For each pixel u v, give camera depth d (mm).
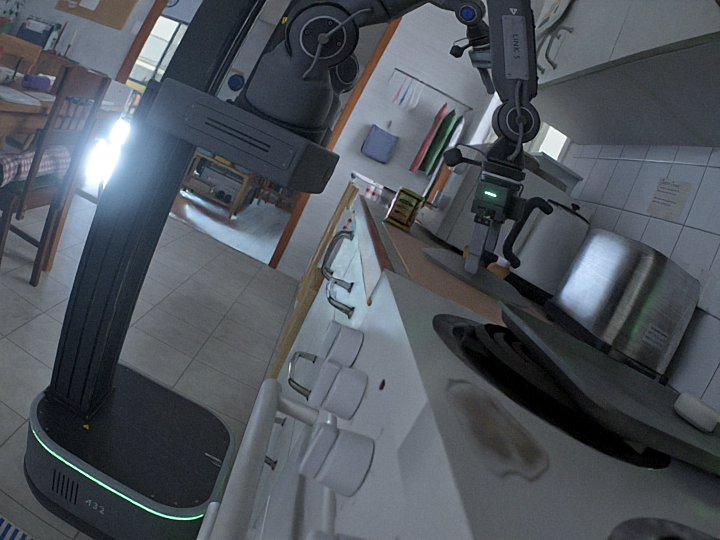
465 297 629
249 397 2047
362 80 3804
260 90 765
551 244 1119
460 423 229
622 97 1060
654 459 318
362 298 766
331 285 871
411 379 277
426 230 1616
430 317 414
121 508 893
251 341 2579
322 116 813
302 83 747
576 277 876
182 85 743
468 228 1297
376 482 262
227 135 762
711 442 423
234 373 2172
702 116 852
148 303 2343
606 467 260
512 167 759
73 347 978
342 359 476
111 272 949
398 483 232
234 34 904
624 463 282
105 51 3628
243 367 2269
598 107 1233
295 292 3764
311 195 3987
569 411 315
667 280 701
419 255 813
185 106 749
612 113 1209
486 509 162
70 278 2101
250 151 769
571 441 278
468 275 766
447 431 214
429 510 178
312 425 505
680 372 826
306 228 4038
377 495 250
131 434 1060
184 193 5024
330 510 317
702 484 314
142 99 881
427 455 207
